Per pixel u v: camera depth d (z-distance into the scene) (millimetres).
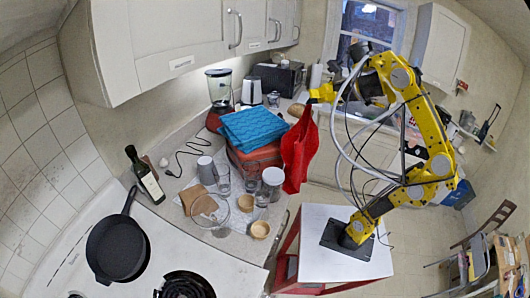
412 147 1082
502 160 657
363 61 272
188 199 580
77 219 370
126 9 171
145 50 259
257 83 1154
